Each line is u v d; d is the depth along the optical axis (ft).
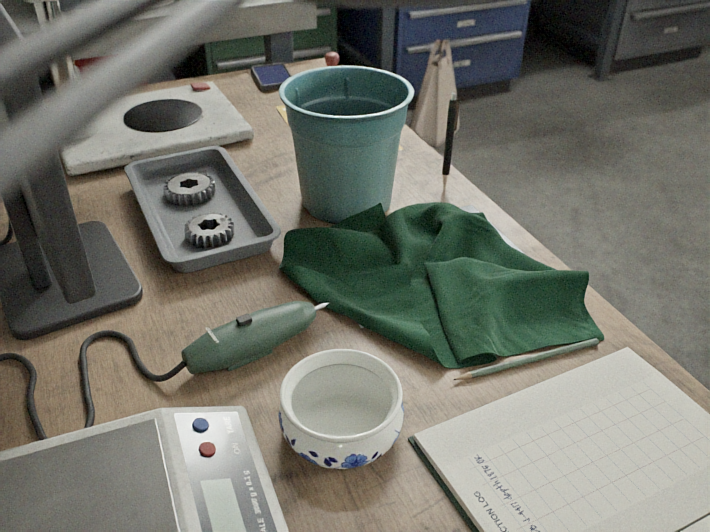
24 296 2.453
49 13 3.061
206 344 2.136
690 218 7.571
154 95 3.816
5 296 2.452
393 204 3.041
